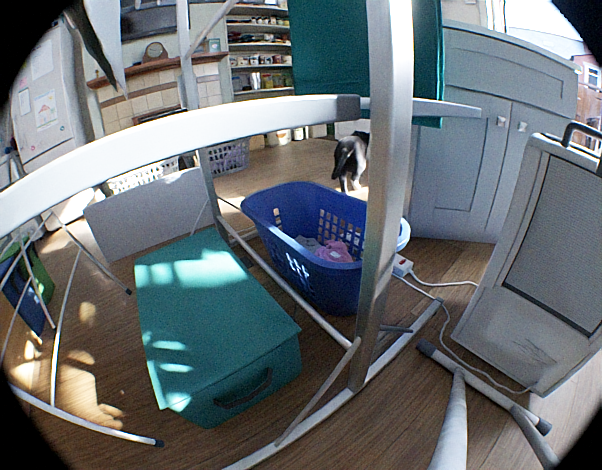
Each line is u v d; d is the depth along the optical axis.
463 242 0.861
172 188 0.937
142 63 1.399
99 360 0.469
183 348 0.359
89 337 0.531
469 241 0.864
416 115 0.205
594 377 0.255
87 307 0.643
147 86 1.518
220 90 1.960
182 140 0.097
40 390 0.307
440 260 0.783
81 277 0.796
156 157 0.093
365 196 1.286
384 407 0.402
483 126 0.553
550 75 0.366
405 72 0.137
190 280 0.515
